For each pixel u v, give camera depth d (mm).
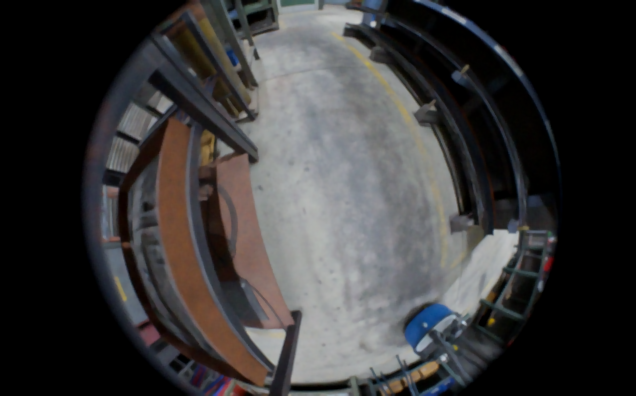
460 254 645
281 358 259
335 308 618
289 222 666
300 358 554
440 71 555
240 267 518
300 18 1055
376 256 651
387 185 689
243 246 528
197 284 186
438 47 234
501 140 319
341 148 706
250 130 717
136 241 164
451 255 646
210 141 672
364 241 659
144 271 143
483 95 200
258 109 734
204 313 157
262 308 495
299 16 1093
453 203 684
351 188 685
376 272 642
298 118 725
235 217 533
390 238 661
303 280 636
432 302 608
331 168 695
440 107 540
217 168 563
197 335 169
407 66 582
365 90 759
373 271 643
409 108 752
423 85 569
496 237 652
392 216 673
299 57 807
